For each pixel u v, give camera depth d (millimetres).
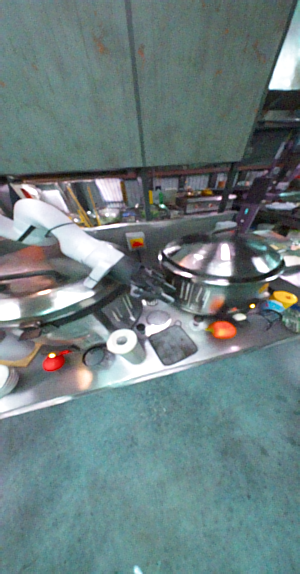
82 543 581
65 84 389
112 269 280
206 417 859
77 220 1076
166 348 510
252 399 915
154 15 343
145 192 658
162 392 968
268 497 641
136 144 512
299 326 535
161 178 2849
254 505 628
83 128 456
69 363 495
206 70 421
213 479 686
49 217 239
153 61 390
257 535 576
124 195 760
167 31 362
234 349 504
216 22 367
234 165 651
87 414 898
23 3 304
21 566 553
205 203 2536
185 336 541
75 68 374
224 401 914
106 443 796
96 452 772
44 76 373
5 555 570
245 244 466
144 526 603
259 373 1028
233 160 618
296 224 2021
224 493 655
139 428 837
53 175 744
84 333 389
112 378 451
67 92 399
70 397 834
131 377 450
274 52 422
